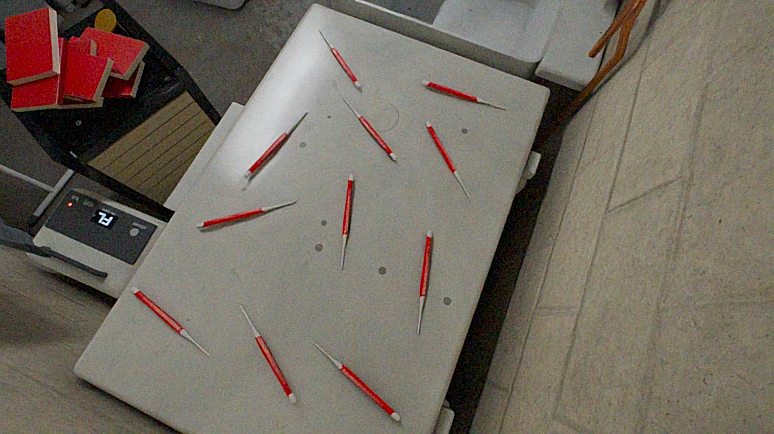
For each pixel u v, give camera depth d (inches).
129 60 35.22
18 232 23.79
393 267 22.52
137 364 20.58
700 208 11.57
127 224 37.55
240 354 20.83
